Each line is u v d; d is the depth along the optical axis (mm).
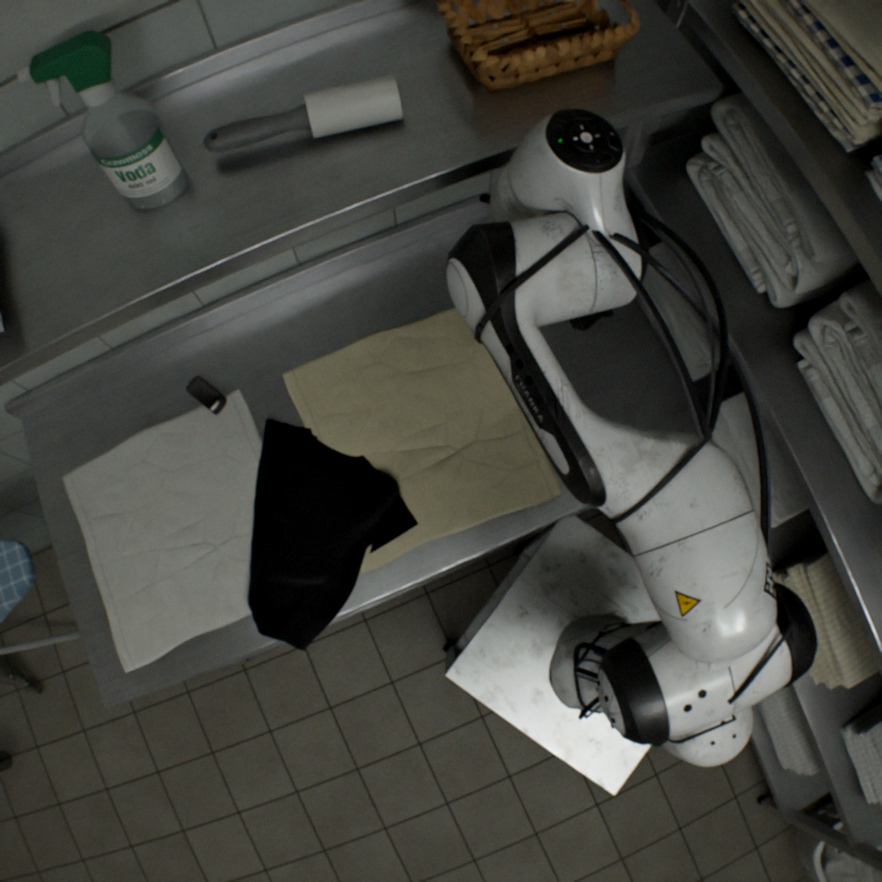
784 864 1813
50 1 587
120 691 1159
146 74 741
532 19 771
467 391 1298
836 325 996
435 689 1991
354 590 1208
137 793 1900
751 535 520
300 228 718
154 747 1941
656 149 1253
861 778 1312
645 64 776
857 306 937
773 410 1118
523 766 1928
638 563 563
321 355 1320
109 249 716
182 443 1278
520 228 581
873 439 999
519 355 562
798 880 1796
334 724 1965
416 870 1846
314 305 1346
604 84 766
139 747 1939
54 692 1979
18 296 704
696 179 1220
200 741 1948
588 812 1886
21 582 1210
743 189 1091
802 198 969
